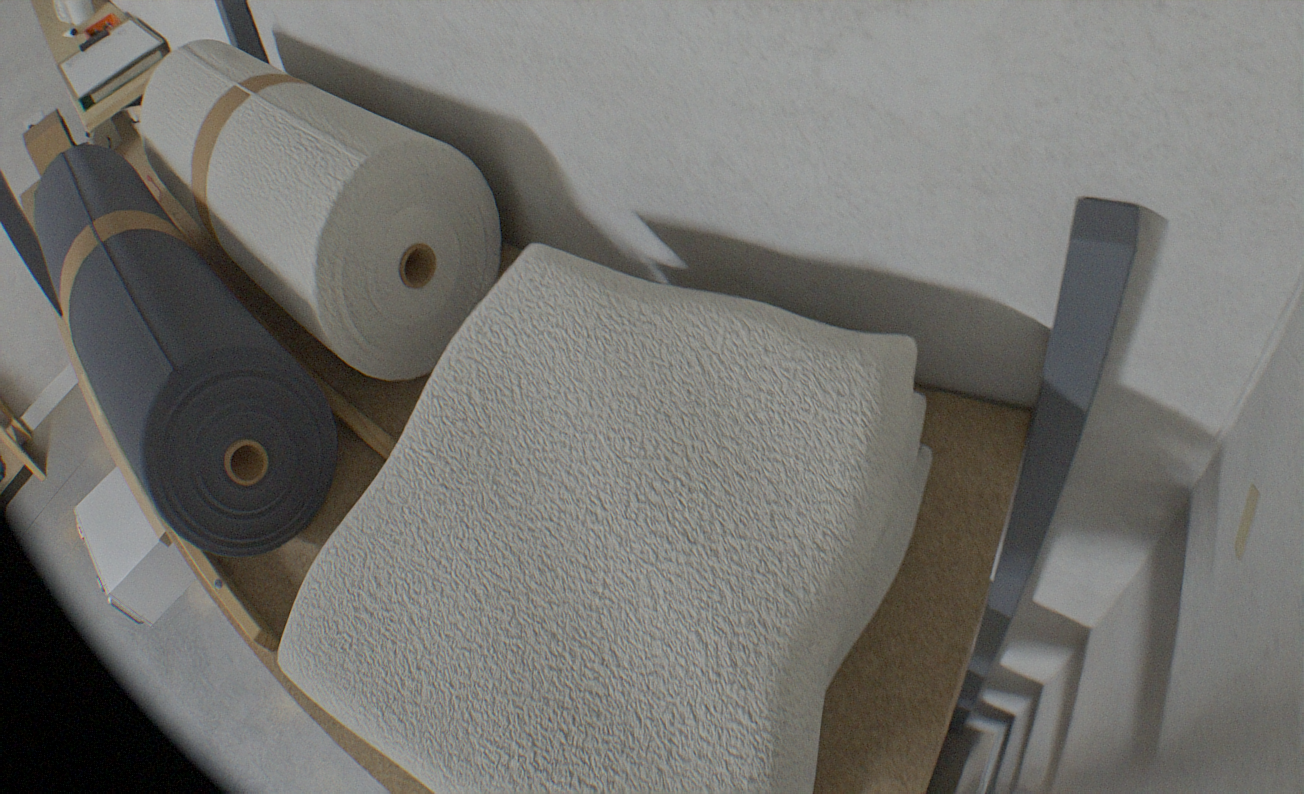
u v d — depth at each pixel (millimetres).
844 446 261
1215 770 164
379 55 466
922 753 202
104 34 764
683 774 133
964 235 351
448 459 231
